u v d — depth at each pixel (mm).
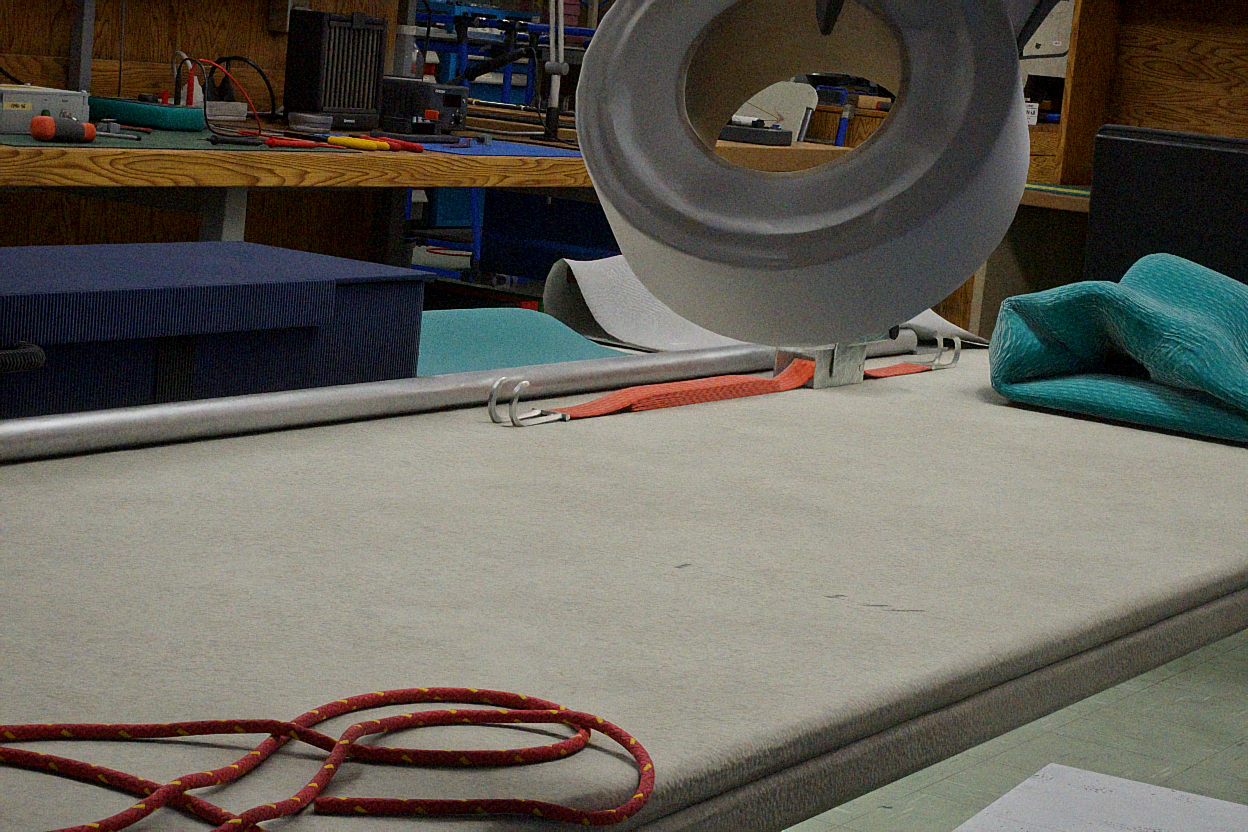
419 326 1695
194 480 1331
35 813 780
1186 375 1858
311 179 3547
